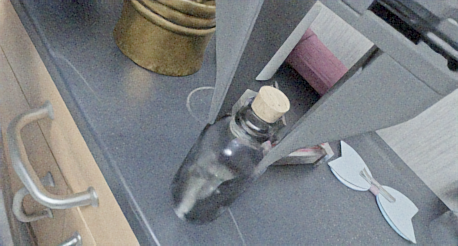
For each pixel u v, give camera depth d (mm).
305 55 346
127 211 174
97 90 208
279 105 122
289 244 200
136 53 241
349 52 395
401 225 267
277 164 242
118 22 253
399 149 380
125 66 237
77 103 194
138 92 225
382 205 273
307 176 255
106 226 256
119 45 246
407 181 332
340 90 89
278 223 207
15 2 239
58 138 300
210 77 282
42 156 387
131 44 239
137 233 172
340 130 96
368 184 284
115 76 224
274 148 122
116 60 236
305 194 239
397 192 300
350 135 95
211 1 224
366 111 87
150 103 224
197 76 273
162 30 223
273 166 243
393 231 262
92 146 191
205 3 216
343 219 241
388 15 83
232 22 100
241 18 97
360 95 85
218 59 113
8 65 397
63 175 326
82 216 316
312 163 268
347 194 265
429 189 345
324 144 255
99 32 248
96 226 280
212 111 133
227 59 110
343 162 288
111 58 235
